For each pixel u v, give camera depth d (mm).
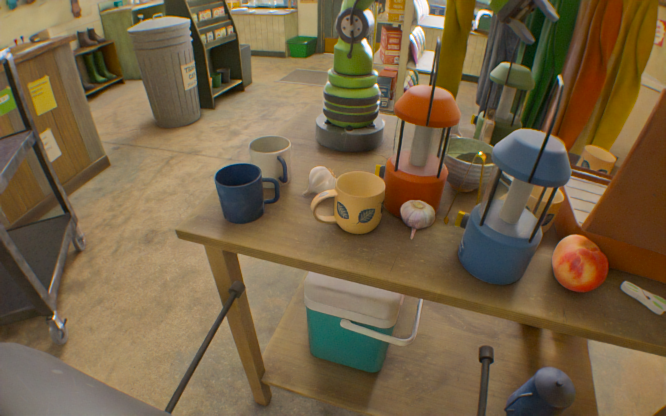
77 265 1623
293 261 579
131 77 3985
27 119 1253
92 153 2186
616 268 574
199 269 1633
